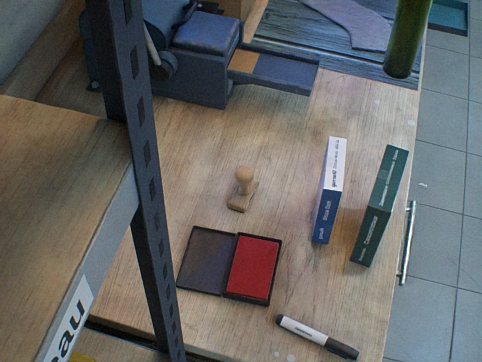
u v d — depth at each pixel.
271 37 1.251
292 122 1.106
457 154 2.235
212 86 1.077
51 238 0.348
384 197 0.821
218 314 0.871
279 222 0.972
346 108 1.132
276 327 0.861
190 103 1.129
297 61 1.099
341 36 1.261
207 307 0.878
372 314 0.876
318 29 1.273
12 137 0.395
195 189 1.008
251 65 1.088
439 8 2.800
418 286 1.889
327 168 0.862
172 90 1.114
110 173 0.379
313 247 0.945
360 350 0.841
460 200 2.102
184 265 0.916
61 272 0.335
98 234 0.354
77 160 0.384
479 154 2.238
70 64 1.191
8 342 0.307
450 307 1.844
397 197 1.008
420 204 2.088
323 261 0.930
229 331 0.855
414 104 1.145
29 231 0.351
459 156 2.229
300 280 0.909
